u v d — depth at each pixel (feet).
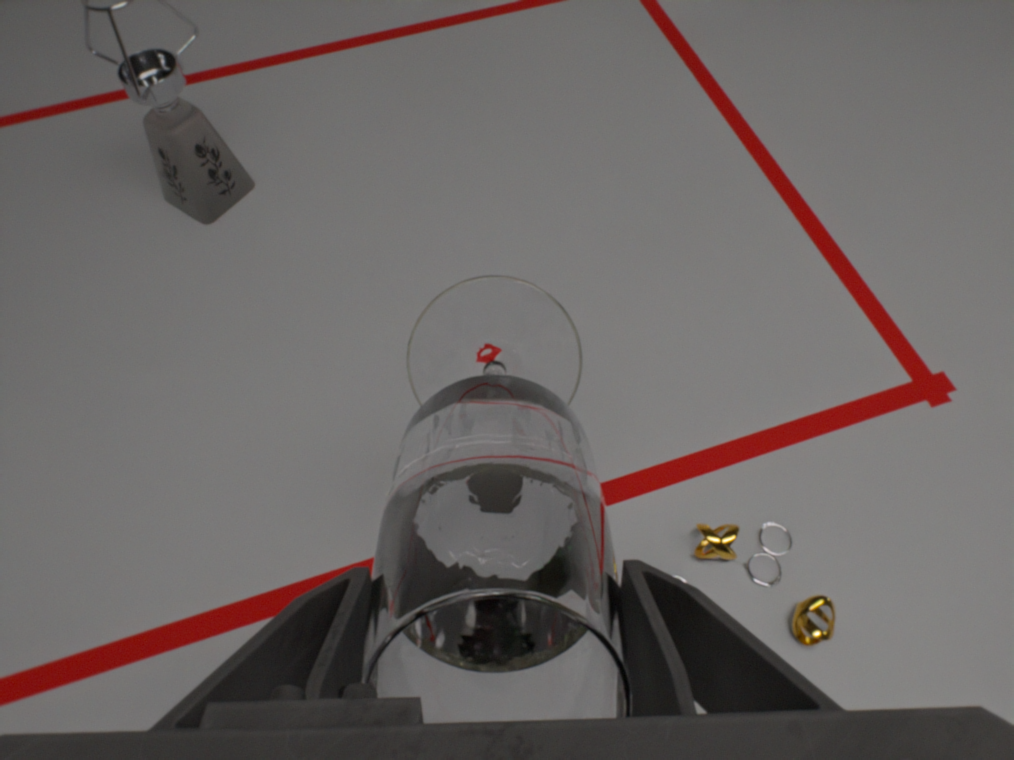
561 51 2.310
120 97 2.257
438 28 2.385
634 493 1.560
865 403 1.653
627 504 1.549
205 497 1.583
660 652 0.366
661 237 1.915
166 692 1.385
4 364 1.771
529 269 1.873
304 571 1.495
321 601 0.436
